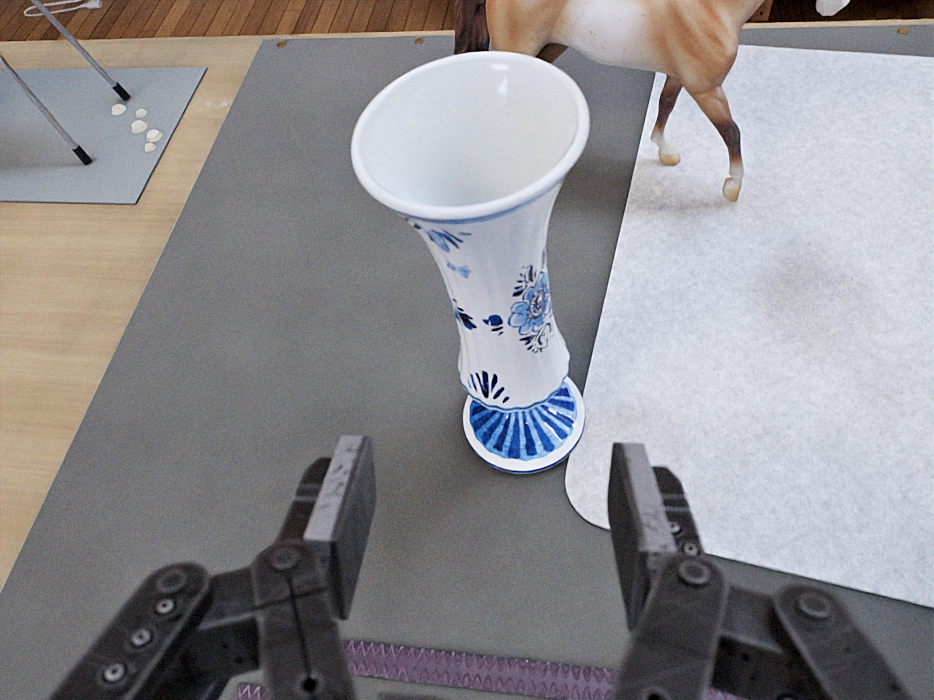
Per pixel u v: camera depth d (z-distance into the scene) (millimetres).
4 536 358
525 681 285
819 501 309
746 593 124
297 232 441
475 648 296
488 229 192
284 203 456
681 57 342
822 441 324
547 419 330
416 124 221
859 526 301
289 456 356
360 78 519
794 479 316
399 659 296
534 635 296
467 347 274
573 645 292
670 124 449
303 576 122
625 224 409
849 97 443
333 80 521
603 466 330
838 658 106
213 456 361
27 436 389
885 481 310
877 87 444
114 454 369
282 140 491
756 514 309
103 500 355
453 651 296
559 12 352
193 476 356
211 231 450
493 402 291
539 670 287
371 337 390
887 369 339
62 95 560
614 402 347
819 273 374
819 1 326
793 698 116
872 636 280
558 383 291
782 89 454
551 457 329
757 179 415
